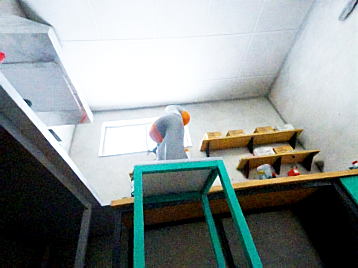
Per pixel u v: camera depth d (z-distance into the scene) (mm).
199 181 1026
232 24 2189
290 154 2159
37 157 751
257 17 2179
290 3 2130
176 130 1085
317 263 1720
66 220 1393
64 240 1747
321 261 1731
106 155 2338
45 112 1615
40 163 774
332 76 2041
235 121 2781
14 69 1316
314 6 2179
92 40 2094
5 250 1358
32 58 1297
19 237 1487
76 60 2234
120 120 2746
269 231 1861
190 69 2542
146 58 2332
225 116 2844
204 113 2876
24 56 1282
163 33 2143
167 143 960
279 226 1892
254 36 2340
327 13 2045
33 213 1211
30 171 872
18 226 1326
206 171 946
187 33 2183
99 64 2307
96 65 2311
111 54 2235
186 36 2206
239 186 1426
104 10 1904
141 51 2258
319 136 2258
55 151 792
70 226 1502
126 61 2325
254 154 2246
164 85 2673
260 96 3137
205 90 2857
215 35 2248
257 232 1851
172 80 2630
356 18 1791
